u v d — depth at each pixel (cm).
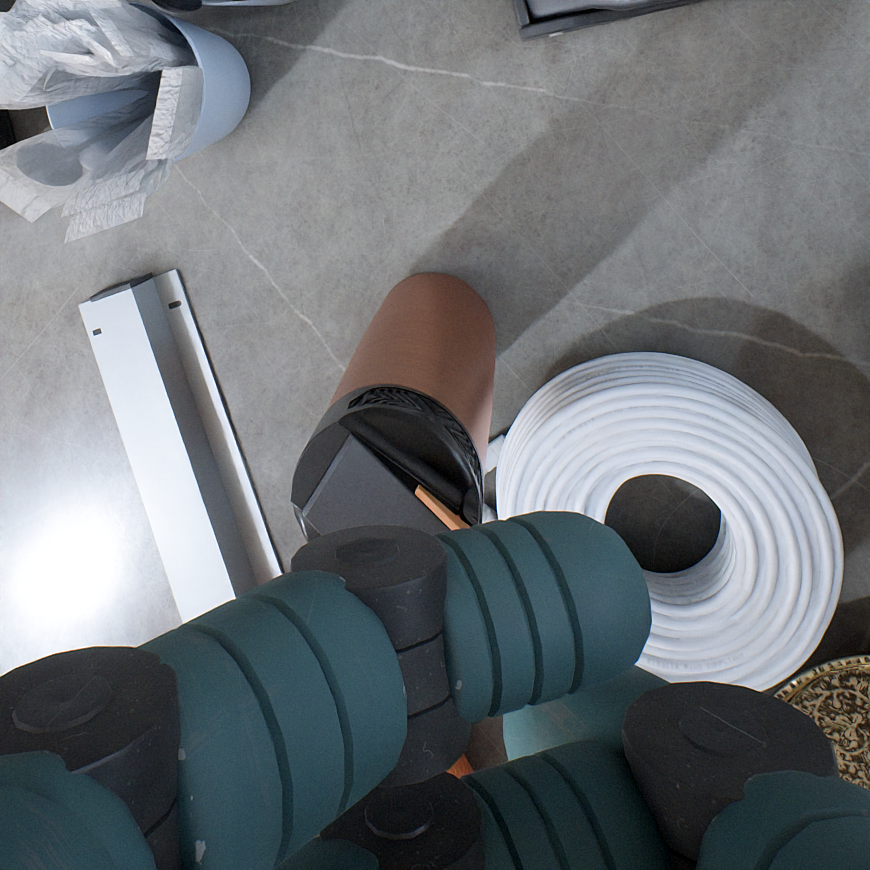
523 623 12.9
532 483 46.2
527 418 48.7
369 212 55.0
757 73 49.2
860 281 47.3
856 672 46.6
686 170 50.0
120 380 56.4
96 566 59.2
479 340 44.2
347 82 55.7
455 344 40.7
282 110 56.8
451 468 30.6
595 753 14.0
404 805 13.2
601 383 46.5
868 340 47.1
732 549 44.5
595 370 48.0
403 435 31.1
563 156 51.9
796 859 11.1
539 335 51.8
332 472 31.0
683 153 50.1
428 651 12.5
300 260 56.1
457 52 53.8
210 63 47.6
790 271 48.3
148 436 55.7
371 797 13.5
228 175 57.7
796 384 48.0
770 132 48.9
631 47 51.1
